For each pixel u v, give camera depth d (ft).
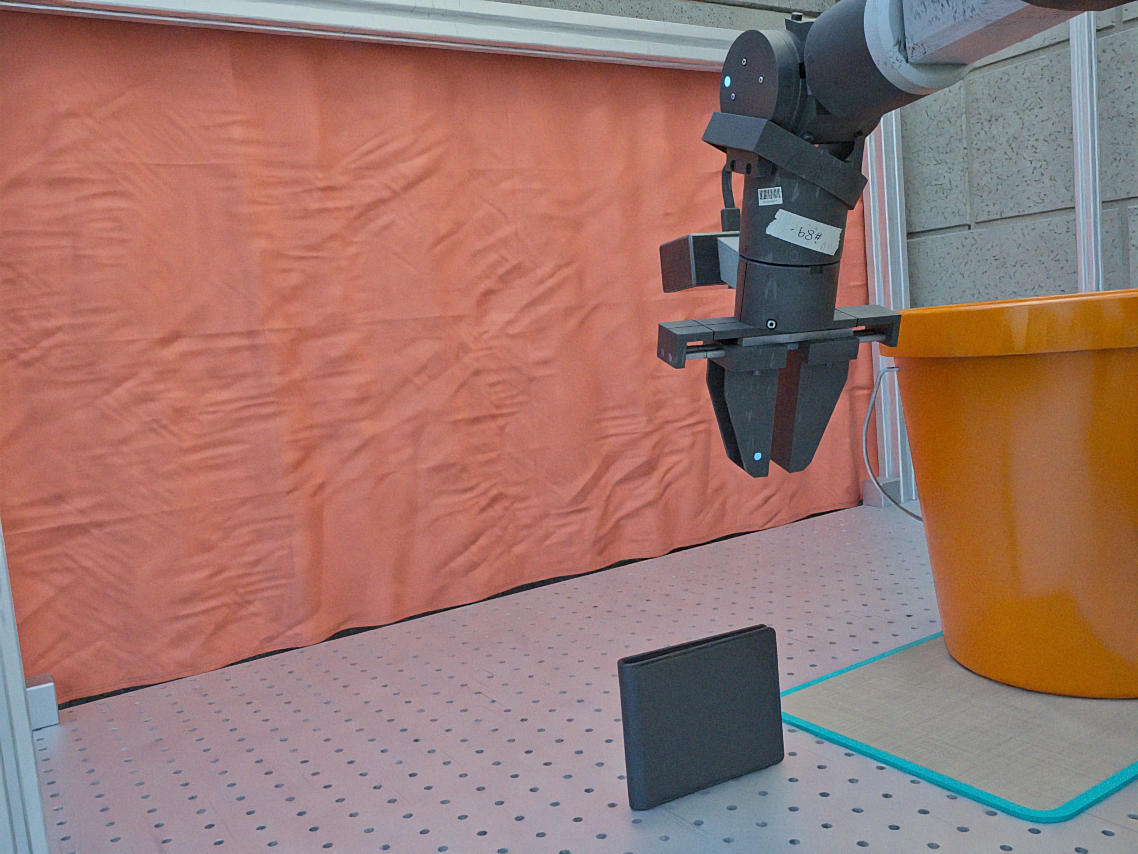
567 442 3.698
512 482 3.630
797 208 1.684
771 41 1.584
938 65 1.404
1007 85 4.143
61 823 2.073
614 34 3.574
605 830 1.828
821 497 4.480
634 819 1.861
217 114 2.959
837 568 3.496
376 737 2.359
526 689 2.586
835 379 1.897
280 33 3.006
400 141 3.274
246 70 3.009
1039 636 2.195
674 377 3.963
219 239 2.988
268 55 3.056
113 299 2.819
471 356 3.487
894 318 1.891
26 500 2.758
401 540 3.362
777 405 1.952
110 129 2.807
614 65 3.767
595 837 1.806
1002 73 4.155
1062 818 1.720
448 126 3.401
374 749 2.290
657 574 3.638
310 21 2.939
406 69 3.277
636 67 3.815
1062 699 2.200
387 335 3.307
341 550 3.273
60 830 2.031
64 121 2.740
